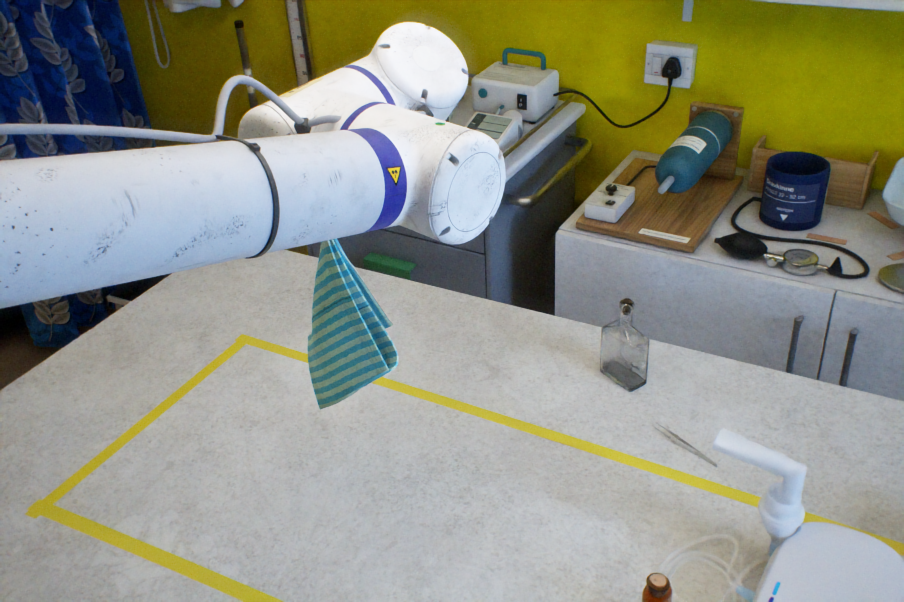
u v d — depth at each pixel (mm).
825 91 2034
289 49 2705
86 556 1361
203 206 635
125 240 596
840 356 1810
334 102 867
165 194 616
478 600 1261
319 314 1296
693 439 1503
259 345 1767
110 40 2893
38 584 1325
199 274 1992
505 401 1599
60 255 567
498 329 1777
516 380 1645
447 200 786
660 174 1882
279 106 820
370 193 750
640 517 1370
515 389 1624
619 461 1467
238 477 1476
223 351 1757
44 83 2759
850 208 2017
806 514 1366
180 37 2895
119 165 608
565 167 2137
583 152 2205
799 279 1798
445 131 798
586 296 2034
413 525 1375
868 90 1993
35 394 1677
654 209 2009
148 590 1304
